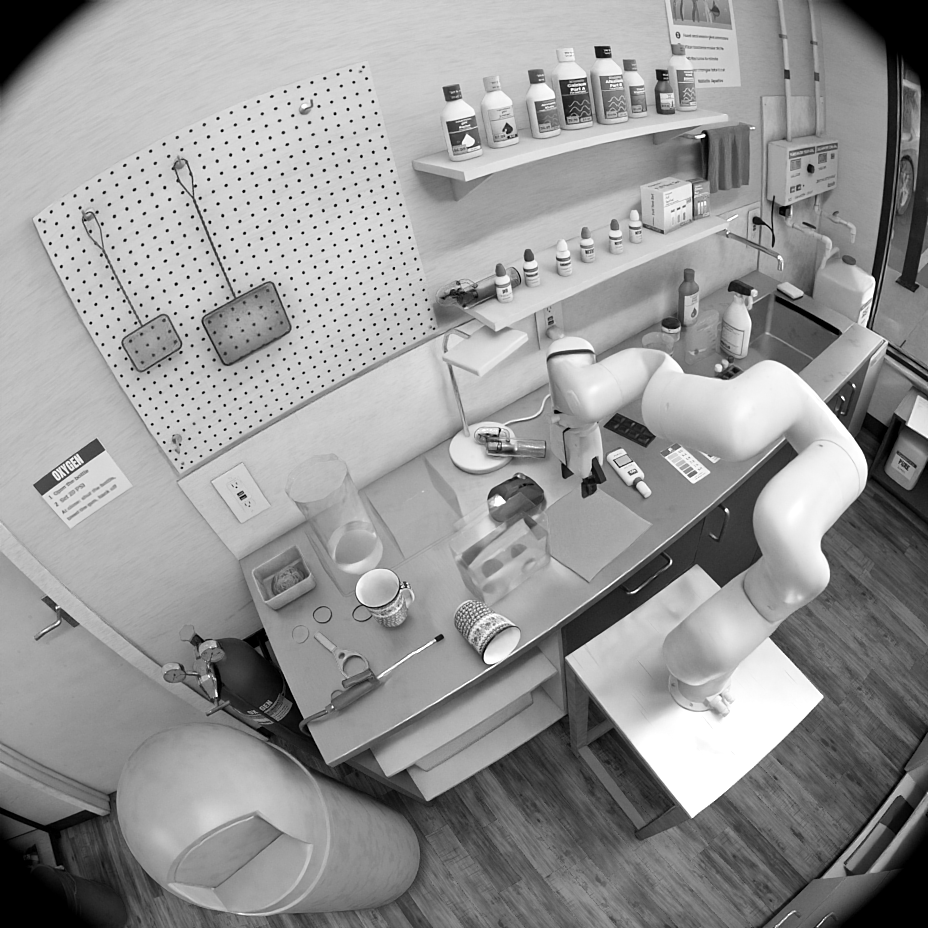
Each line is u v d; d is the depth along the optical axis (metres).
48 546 0.946
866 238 1.724
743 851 1.198
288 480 1.234
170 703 1.540
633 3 0.913
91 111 0.568
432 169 0.906
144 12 0.503
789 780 1.319
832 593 1.747
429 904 1.293
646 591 1.274
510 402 1.485
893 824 0.951
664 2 0.939
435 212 1.056
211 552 1.228
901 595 1.626
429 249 1.102
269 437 1.143
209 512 1.156
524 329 1.362
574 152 1.128
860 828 1.082
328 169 0.869
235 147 0.751
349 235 0.972
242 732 0.962
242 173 0.788
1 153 0.500
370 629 1.087
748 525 1.498
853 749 1.302
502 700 1.319
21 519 0.874
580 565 1.097
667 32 1.007
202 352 0.941
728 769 0.765
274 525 1.283
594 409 0.729
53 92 0.499
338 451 1.268
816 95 1.360
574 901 1.228
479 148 0.873
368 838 1.097
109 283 0.758
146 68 0.578
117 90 0.573
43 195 0.602
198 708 1.495
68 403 0.836
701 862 1.218
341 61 0.757
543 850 1.381
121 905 1.223
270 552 1.281
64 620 1.141
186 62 0.613
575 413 0.756
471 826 1.484
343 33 0.720
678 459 1.238
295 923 1.255
